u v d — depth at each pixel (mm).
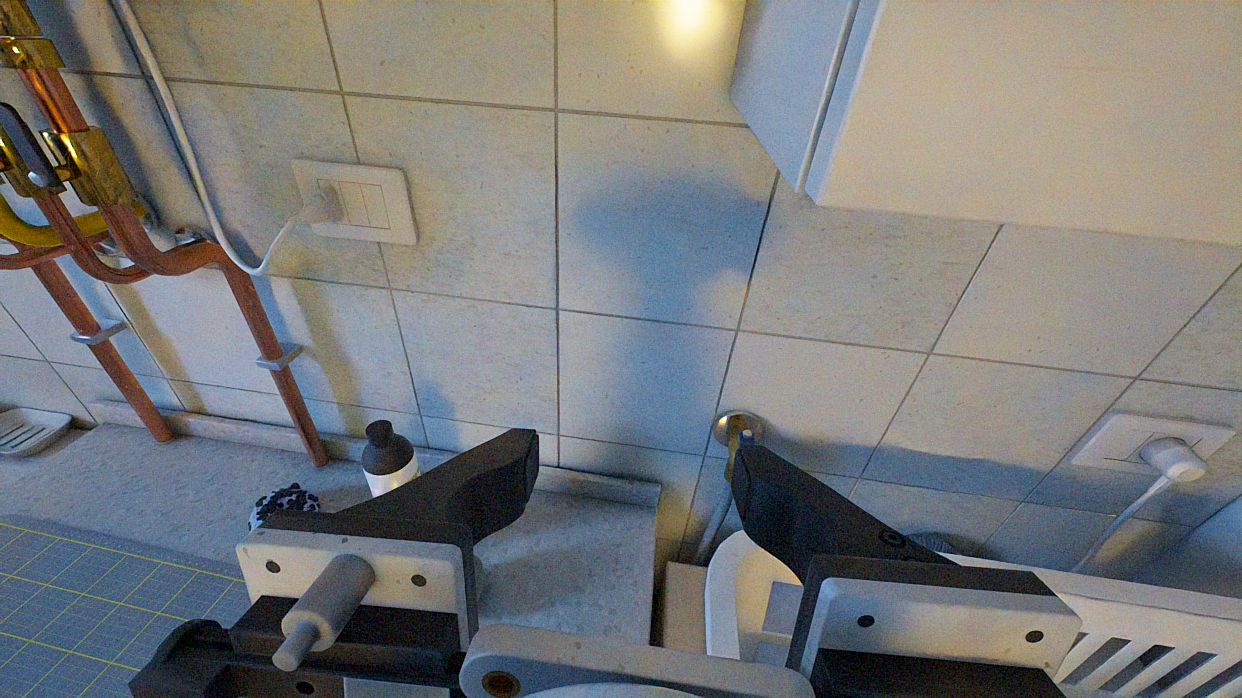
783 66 187
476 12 368
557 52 377
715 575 364
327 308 563
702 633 572
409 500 116
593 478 649
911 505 610
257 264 541
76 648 479
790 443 579
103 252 552
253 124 446
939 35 105
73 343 669
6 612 503
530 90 395
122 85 443
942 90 111
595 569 581
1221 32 98
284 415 692
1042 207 122
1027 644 82
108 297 606
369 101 418
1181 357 445
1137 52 102
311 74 413
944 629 82
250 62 414
